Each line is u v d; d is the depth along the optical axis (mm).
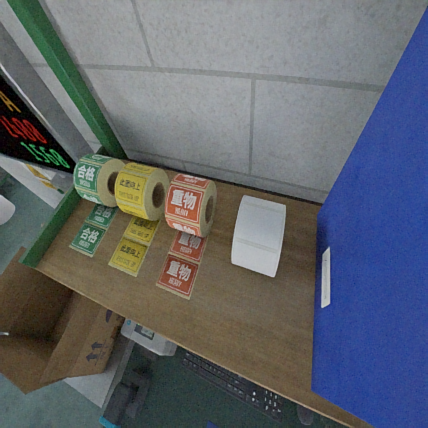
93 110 421
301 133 334
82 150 588
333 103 280
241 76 298
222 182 457
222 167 472
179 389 739
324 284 268
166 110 399
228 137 397
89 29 322
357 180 219
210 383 738
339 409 238
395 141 158
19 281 792
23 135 582
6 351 665
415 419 98
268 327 290
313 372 252
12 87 418
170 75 338
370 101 261
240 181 487
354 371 161
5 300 752
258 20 240
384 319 136
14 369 601
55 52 330
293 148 362
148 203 350
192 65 311
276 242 256
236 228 271
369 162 197
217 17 252
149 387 751
